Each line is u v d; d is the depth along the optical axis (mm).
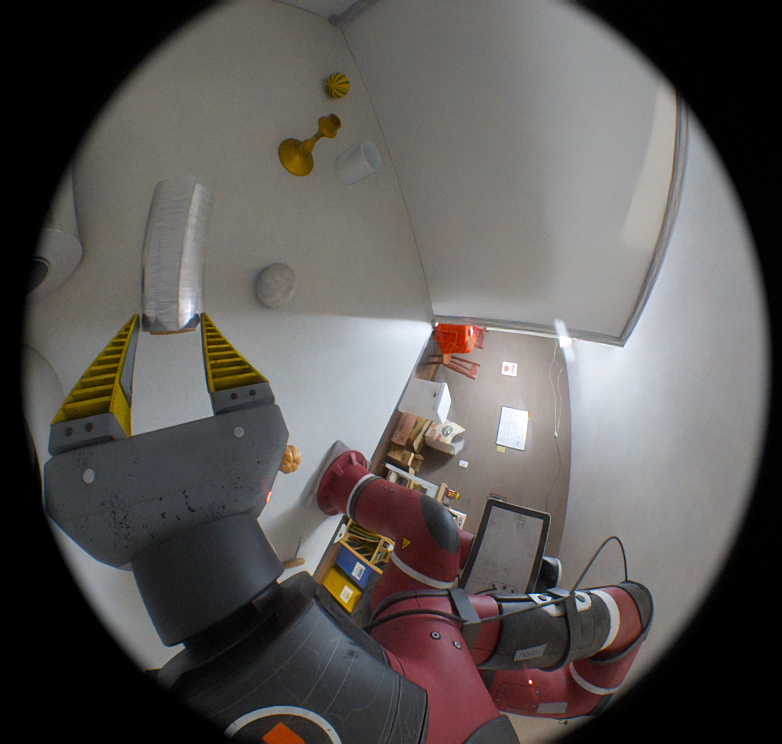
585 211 329
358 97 302
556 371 2520
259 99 136
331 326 436
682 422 314
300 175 273
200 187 77
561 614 74
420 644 59
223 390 86
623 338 466
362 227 462
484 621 80
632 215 229
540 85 147
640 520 412
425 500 352
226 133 129
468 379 3082
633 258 301
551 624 69
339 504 425
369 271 519
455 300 862
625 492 643
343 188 376
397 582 219
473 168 425
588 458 1316
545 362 2700
